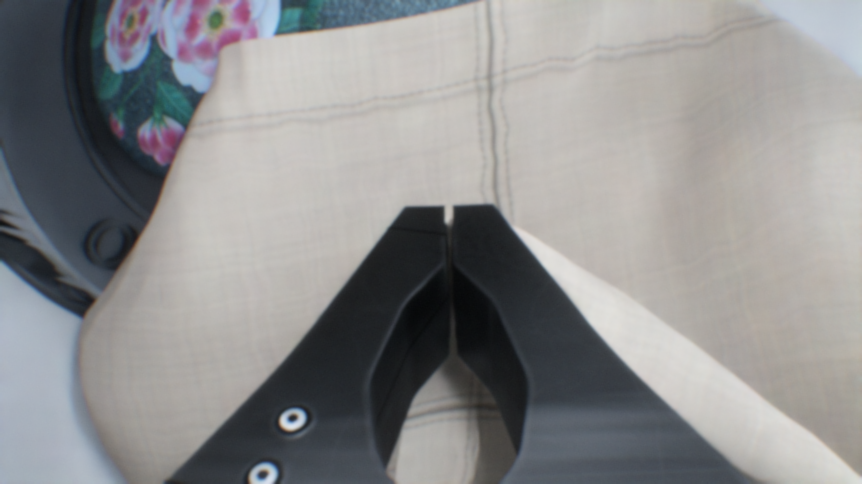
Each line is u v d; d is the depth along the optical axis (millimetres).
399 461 196
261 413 103
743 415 149
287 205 208
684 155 218
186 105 238
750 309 199
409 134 211
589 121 219
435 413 195
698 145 214
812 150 171
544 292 122
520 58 207
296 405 104
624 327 153
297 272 214
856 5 280
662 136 224
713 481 90
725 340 208
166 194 204
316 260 215
